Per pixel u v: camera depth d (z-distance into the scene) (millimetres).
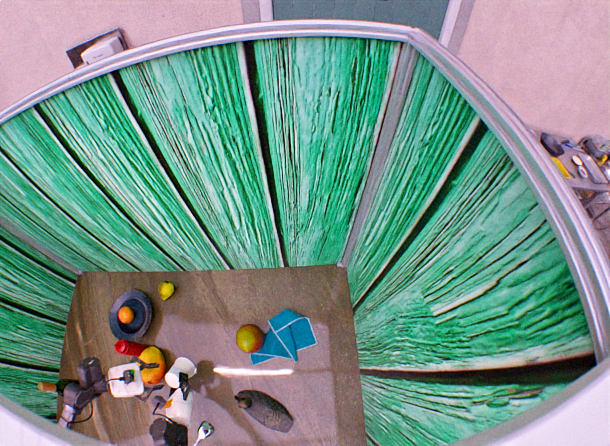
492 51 996
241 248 858
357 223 722
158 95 349
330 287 981
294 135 460
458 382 251
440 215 309
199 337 875
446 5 831
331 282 992
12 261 600
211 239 790
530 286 158
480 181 222
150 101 355
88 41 806
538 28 787
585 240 96
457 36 961
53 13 611
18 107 262
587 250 93
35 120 312
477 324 229
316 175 563
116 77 301
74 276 965
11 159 367
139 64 294
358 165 540
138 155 455
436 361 312
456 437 229
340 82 366
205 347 856
